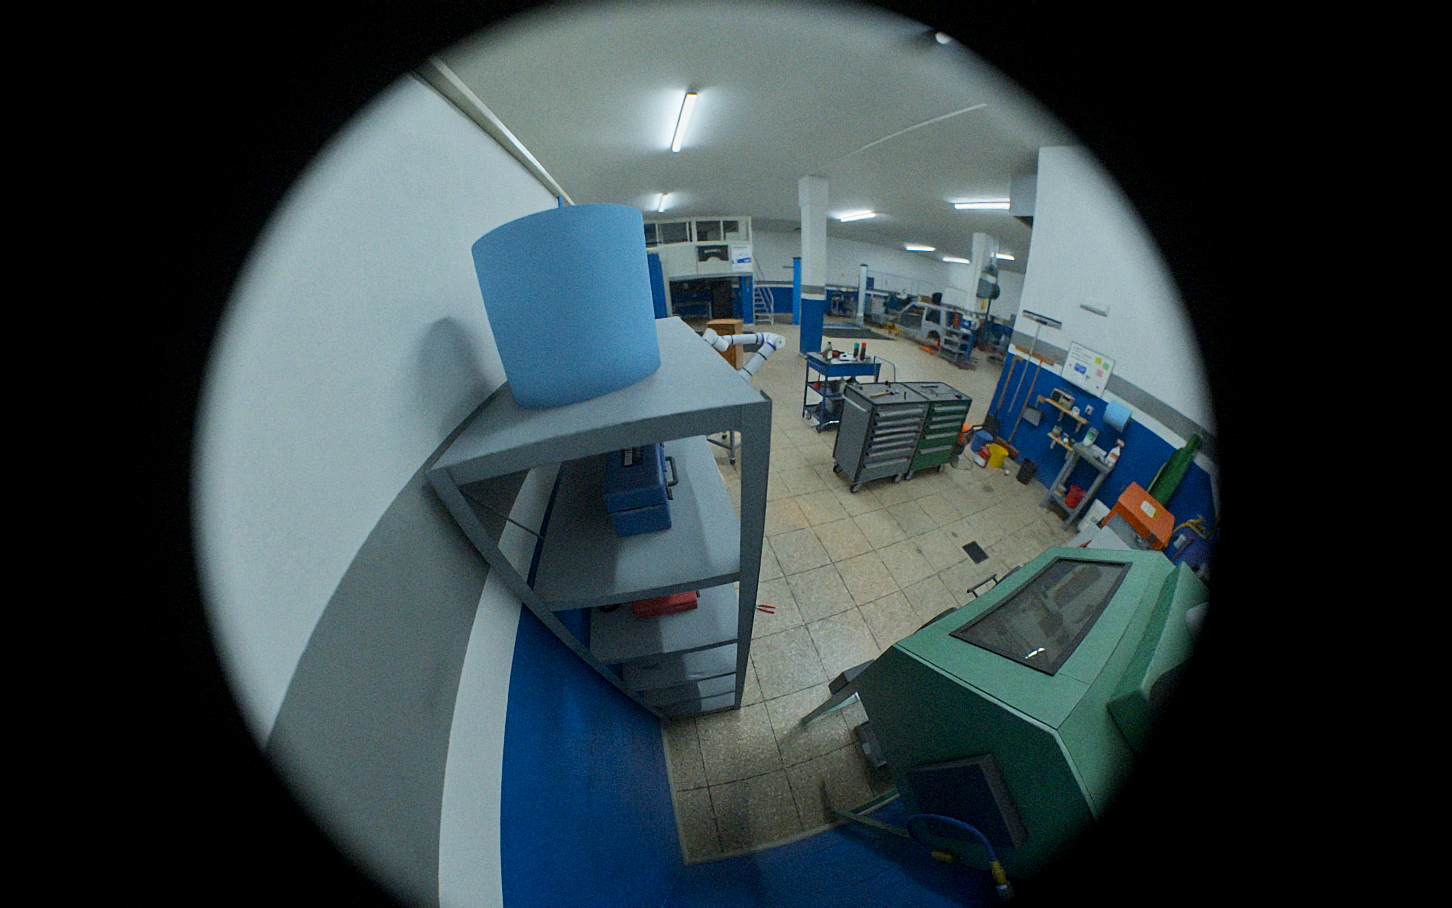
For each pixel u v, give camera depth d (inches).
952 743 13.16
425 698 7.60
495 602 15.34
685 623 28.80
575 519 24.60
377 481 8.02
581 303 11.33
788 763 44.11
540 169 21.69
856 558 82.85
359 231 4.86
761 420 12.56
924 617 64.26
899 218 211.29
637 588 19.02
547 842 9.26
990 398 182.02
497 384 19.39
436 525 11.58
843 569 80.49
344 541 6.01
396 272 7.81
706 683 43.49
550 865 8.13
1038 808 4.89
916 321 345.52
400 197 6.25
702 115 72.06
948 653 17.46
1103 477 58.17
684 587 19.56
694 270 334.11
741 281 353.89
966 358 257.39
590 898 8.50
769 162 125.79
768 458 13.96
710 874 23.25
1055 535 73.12
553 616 19.09
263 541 2.86
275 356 3.01
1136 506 33.60
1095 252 34.67
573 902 7.19
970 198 106.04
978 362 281.64
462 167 9.97
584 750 19.26
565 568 20.52
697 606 29.84
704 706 51.41
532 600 17.53
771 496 107.62
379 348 7.80
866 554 83.47
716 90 53.89
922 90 32.31
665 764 43.38
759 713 53.43
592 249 10.14
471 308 15.16
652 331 15.52
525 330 11.35
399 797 3.98
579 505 26.02
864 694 26.62
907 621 64.55
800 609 72.57
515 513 20.46
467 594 12.89
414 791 4.69
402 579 8.60
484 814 6.97
